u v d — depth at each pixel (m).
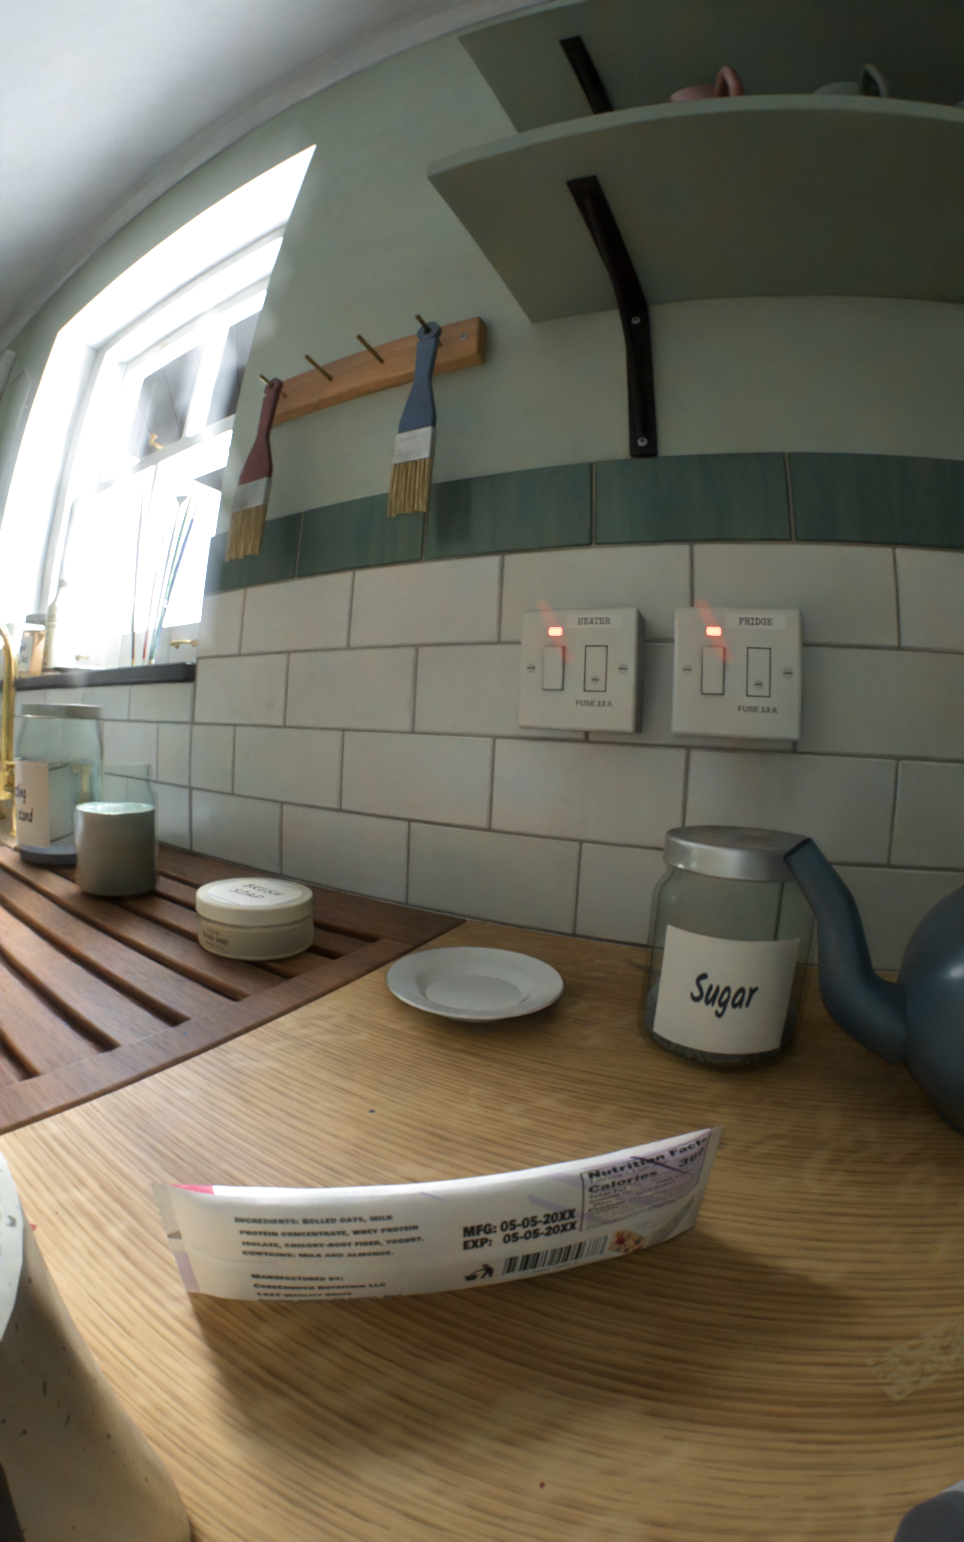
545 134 0.243
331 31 0.510
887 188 0.210
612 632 0.393
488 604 0.472
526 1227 0.115
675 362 0.408
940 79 0.177
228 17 0.419
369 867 0.522
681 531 0.405
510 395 0.472
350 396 0.540
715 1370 0.082
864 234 0.262
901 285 0.300
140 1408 0.057
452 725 0.486
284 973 0.351
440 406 0.502
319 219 0.594
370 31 0.520
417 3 0.459
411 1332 0.100
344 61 0.588
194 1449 0.051
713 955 0.233
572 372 0.446
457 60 0.505
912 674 0.335
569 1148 0.186
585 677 0.402
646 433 0.415
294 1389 0.076
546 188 0.289
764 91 0.289
